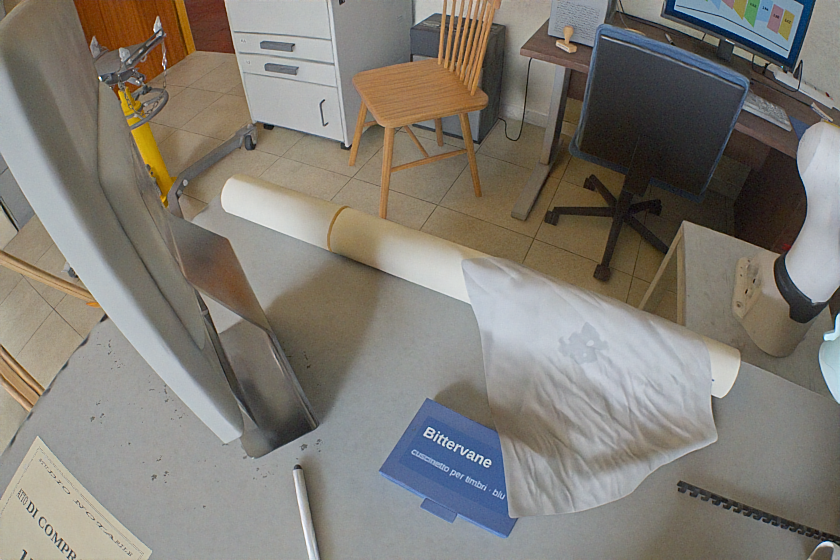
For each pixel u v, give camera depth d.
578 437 0.400
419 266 0.476
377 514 0.363
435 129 2.184
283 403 0.425
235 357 0.456
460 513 0.349
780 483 0.343
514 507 0.347
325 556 0.339
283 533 0.350
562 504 0.356
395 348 0.465
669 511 0.347
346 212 0.511
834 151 0.415
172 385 0.239
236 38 1.820
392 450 0.385
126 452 0.388
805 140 0.458
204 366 0.262
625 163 1.267
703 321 0.694
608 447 0.391
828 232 0.469
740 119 1.053
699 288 0.737
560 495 0.360
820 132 0.430
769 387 0.413
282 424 0.412
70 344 1.478
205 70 2.841
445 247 0.476
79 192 0.144
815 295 0.534
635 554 0.326
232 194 0.548
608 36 0.994
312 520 0.359
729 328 0.682
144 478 0.372
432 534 0.352
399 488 0.378
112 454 0.385
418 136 2.183
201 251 0.313
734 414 0.399
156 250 0.214
